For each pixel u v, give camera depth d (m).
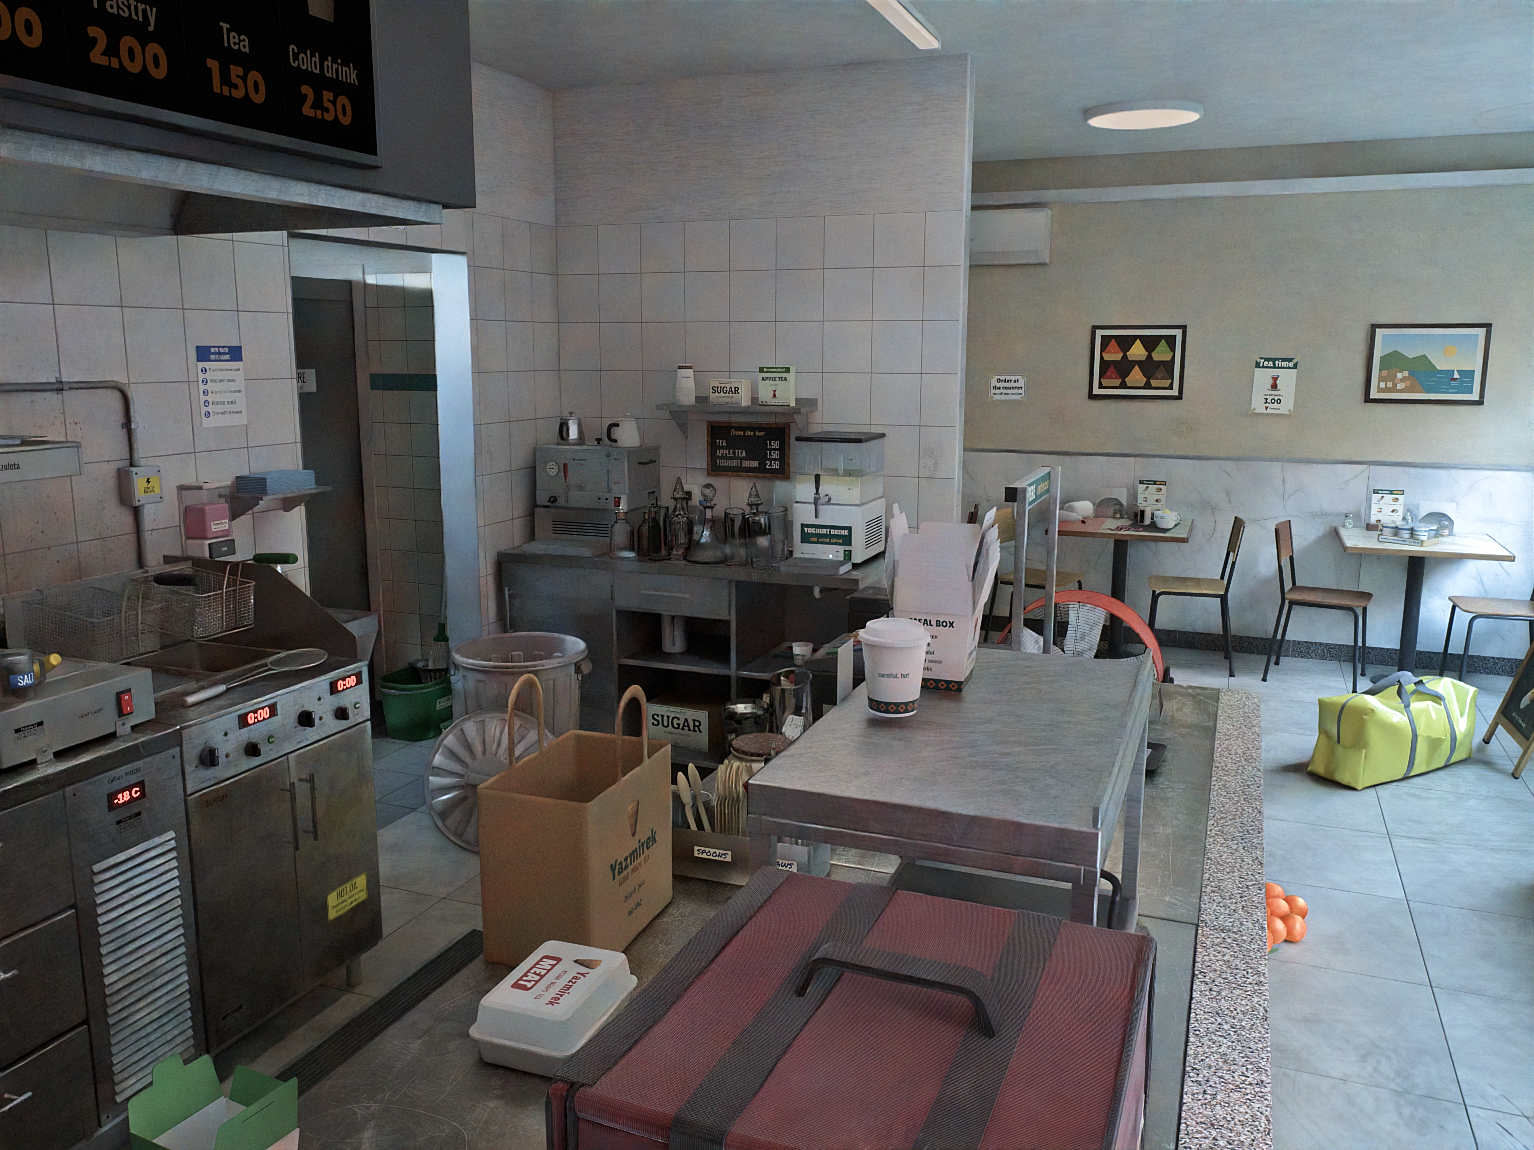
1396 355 6.307
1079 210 6.785
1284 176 6.377
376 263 5.494
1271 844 4.208
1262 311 6.523
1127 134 6.058
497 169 4.709
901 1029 0.896
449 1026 1.443
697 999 0.934
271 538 3.739
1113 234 6.739
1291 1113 2.728
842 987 0.956
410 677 5.515
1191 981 1.551
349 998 3.203
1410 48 4.313
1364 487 6.481
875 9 3.828
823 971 0.977
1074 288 6.864
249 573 3.233
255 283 3.609
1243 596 6.800
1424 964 3.394
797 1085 0.825
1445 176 6.037
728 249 4.855
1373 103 5.281
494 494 4.842
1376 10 3.829
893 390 4.699
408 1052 1.389
